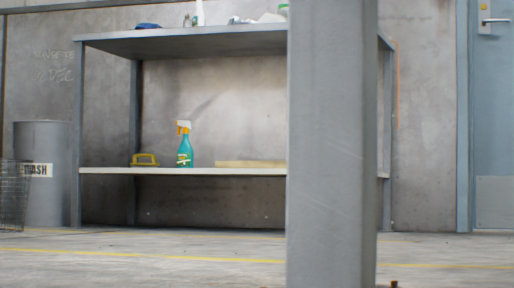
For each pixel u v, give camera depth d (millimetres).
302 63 1329
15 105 4878
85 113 4734
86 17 4768
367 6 1330
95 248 2623
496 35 4237
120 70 4682
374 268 1375
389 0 4249
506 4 4229
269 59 4424
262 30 3745
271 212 4374
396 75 4217
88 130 4722
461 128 4093
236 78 4473
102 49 4272
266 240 3249
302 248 1312
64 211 4131
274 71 4412
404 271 1970
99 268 1943
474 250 2731
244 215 4417
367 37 1326
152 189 4583
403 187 4176
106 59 4713
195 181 4510
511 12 4219
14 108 4879
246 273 1890
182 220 4520
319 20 1324
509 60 4210
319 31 1323
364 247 1295
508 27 4220
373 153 1367
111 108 4686
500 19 4169
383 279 1780
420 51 4187
